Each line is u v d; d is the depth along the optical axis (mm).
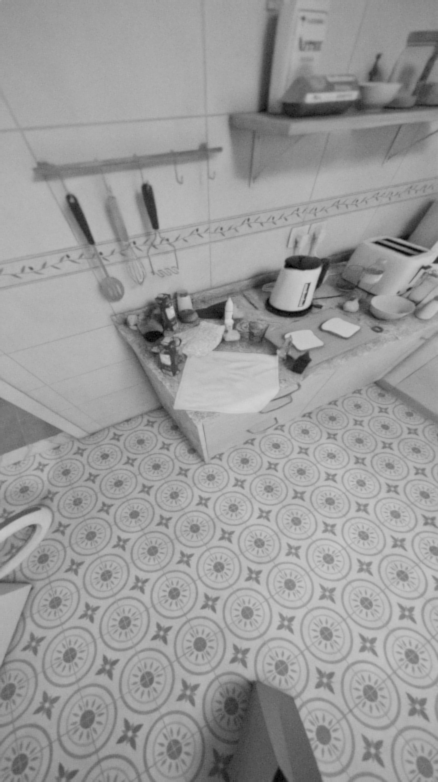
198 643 1039
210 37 501
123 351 1134
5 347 863
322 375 1009
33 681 979
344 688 961
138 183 646
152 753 874
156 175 649
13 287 720
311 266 830
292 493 1396
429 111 621
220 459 1520
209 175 702
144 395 1533
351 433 1618
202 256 907
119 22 443
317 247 1127
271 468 1483
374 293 1064
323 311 1020
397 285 996
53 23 417
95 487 1427
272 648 1028
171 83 529
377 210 1100
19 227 615
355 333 910
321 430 1633
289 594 1132
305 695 951
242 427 1143
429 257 928
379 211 1111
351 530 1284
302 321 959
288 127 519
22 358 930
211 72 541
